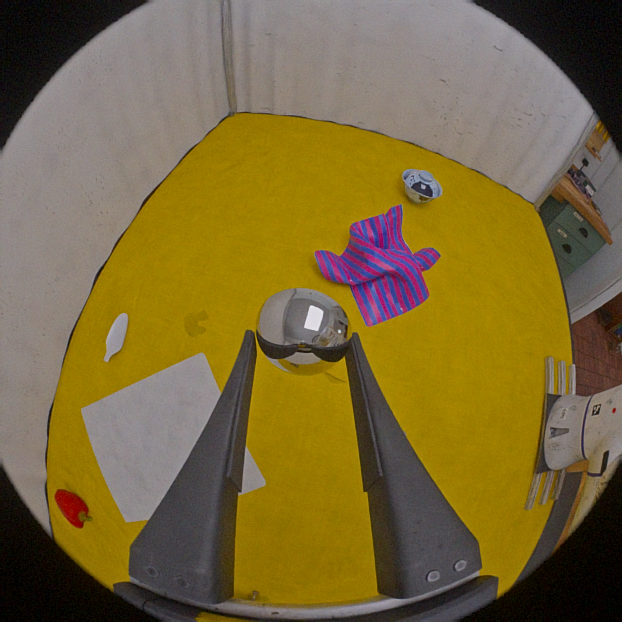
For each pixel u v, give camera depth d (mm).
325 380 419
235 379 97
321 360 109
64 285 359
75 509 207
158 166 553
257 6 339
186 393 390
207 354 422
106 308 437
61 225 316
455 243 564
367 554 290
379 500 65
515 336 475
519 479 336
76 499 234
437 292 502
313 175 618
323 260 467
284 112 759
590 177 714
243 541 292
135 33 183
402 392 417
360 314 470
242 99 726
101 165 356
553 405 380
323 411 398
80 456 303
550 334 485
